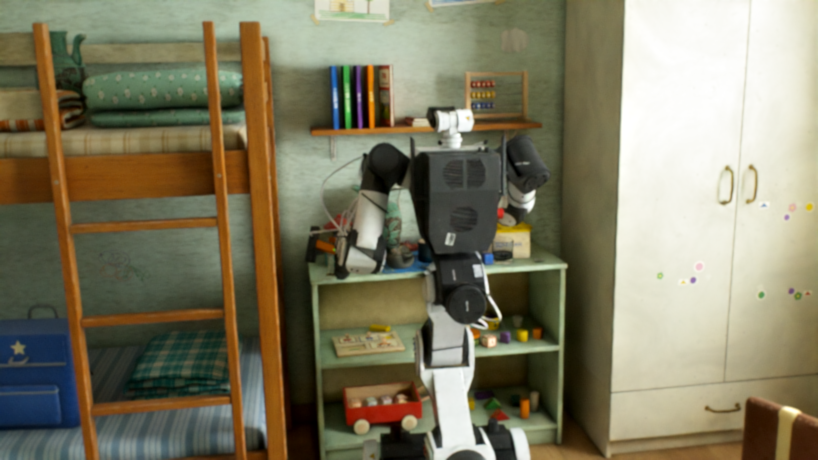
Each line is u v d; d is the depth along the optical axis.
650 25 2.553
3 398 2.233
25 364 2.221
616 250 2.705
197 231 3.006
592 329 2.964
